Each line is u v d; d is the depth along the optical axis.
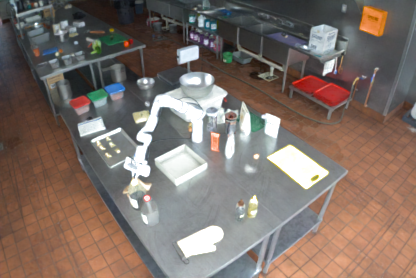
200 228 2.024
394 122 4.555
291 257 2.800
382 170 3.691
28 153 4.047
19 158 3.963
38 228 3.056
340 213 3.187
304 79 5.113
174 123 2.969
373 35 4.059
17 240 2.915
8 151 4.085
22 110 4.967
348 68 4.670
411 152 3.959
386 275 2.547
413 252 2.707
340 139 4.214
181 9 6.625
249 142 2.730
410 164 3.761
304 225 2.795
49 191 3.489
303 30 5.043
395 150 4.002
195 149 2.663
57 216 3.197
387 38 3.889
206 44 6.537
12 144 4.214
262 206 2.161
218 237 1.924
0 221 3.098
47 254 2.809
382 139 4.205
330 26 4.619
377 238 2.892
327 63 4.257
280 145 2.692
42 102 5.151
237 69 5.970
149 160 2.559
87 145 2.723
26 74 6.154
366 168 3.732
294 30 5.204
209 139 2.769
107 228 3.093
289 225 2.803
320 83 5.015
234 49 6.520
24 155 4.013
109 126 2.949
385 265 2.634
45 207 3.292
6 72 6.335
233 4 6.183
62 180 3.637
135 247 2.641
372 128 4.423
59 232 3.030
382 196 3.344
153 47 6.973
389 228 2.977
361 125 4.485
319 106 4.905
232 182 2.353
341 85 4.919
